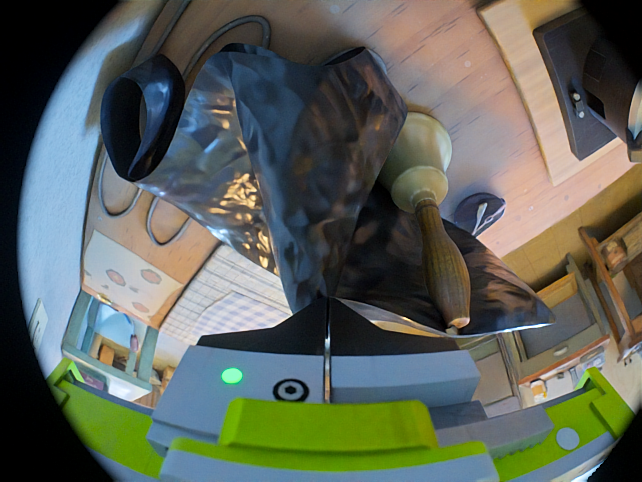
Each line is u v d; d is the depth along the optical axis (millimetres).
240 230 276
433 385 64
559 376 1557
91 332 627
